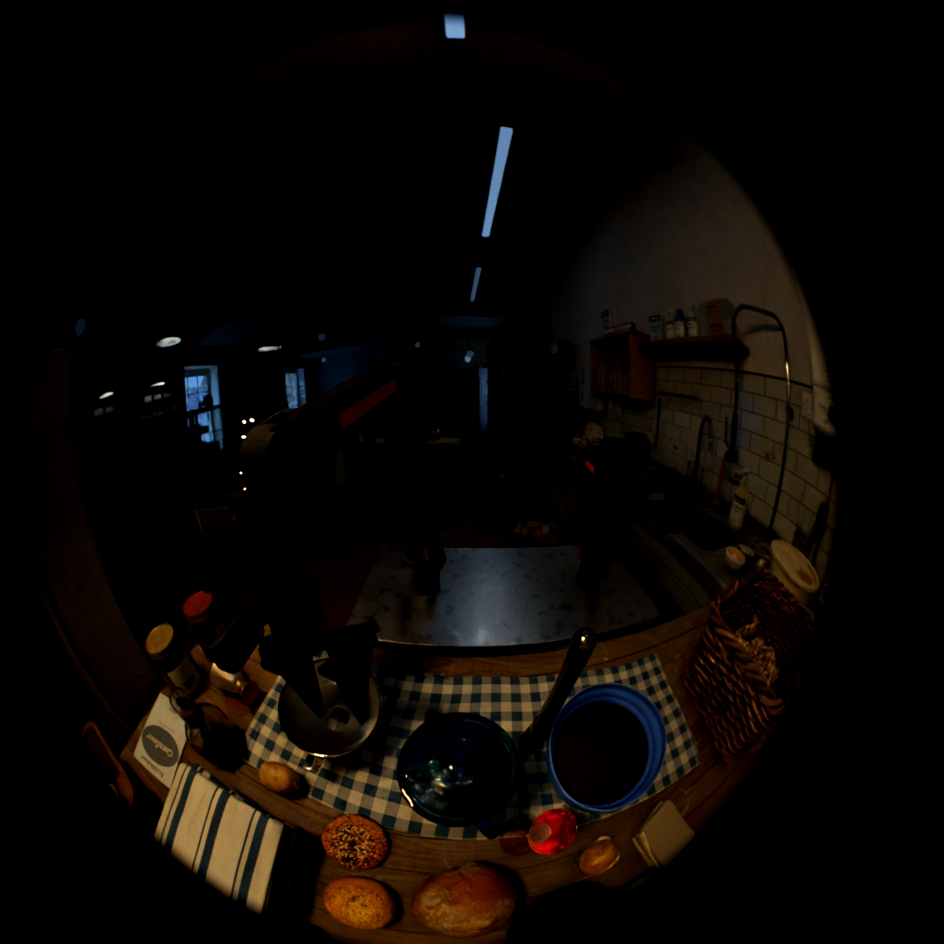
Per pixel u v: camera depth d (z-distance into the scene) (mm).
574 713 244
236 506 168
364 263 2556
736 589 182
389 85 313
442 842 121
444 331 6889
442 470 4662
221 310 2800
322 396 270
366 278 3267
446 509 3163
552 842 72
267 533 192
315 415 225
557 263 2304
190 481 1619
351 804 158
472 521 2852
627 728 189
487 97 378
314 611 209
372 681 283
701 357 724
